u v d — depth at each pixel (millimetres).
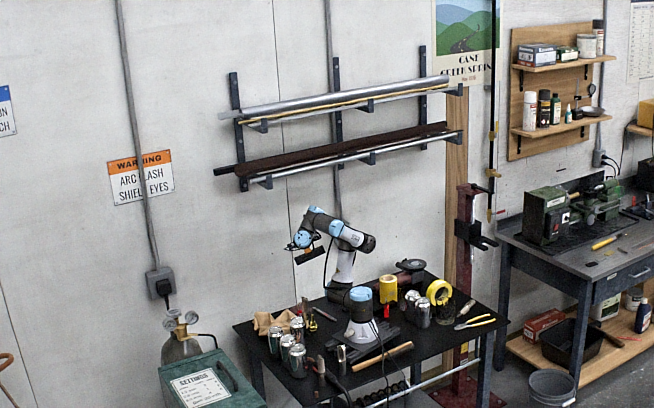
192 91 2536
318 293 3139
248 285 2928
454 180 3369
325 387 2457
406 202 3248
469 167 3395
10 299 2396
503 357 3843
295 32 2682
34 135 2277
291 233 2962
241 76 2621
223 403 2236
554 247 3356
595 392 3604
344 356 2495
